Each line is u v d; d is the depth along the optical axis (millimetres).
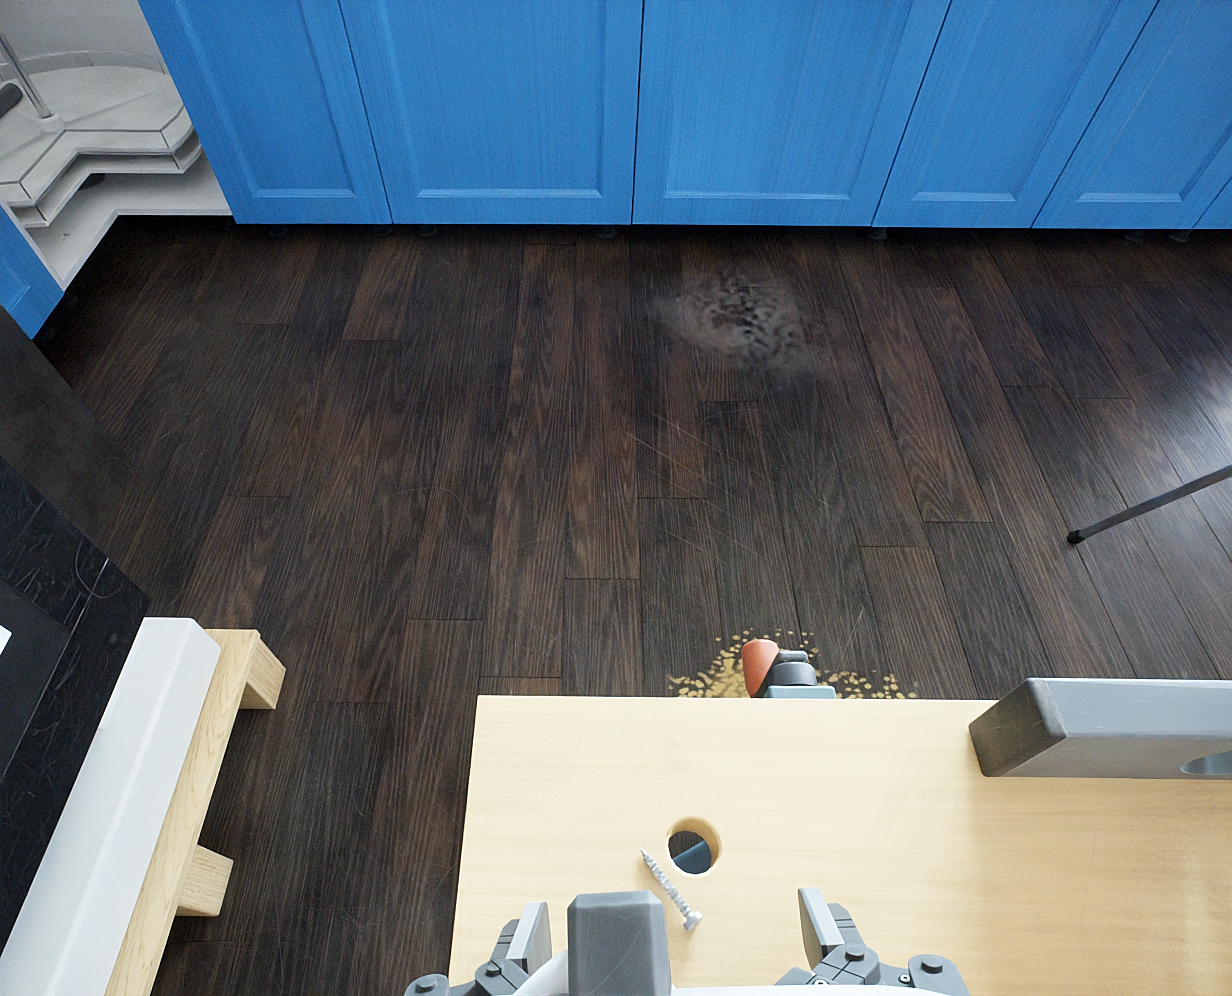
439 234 1885
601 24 1412
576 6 1391
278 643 1194
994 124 1562
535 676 1159
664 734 299
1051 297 1726
